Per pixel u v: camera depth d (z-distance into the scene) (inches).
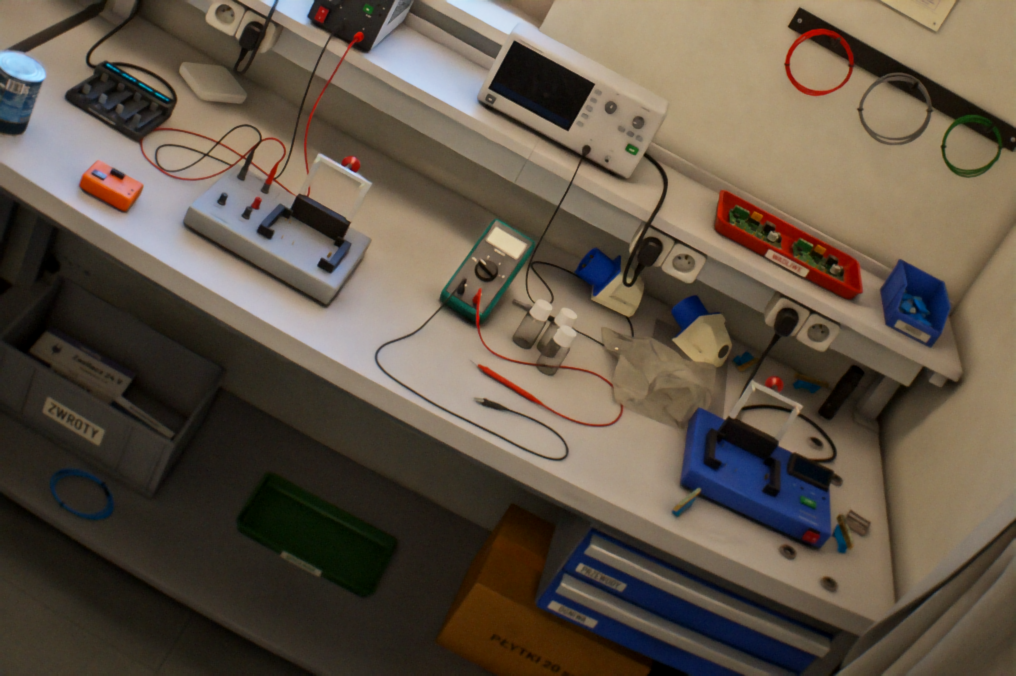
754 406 95.98
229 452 104.35
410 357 81.31
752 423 94.00
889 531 89.31
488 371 83.52
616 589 80.16
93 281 113.51
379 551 102.06
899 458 95.75
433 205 101.54
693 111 101.53
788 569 78.57
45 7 98.18
